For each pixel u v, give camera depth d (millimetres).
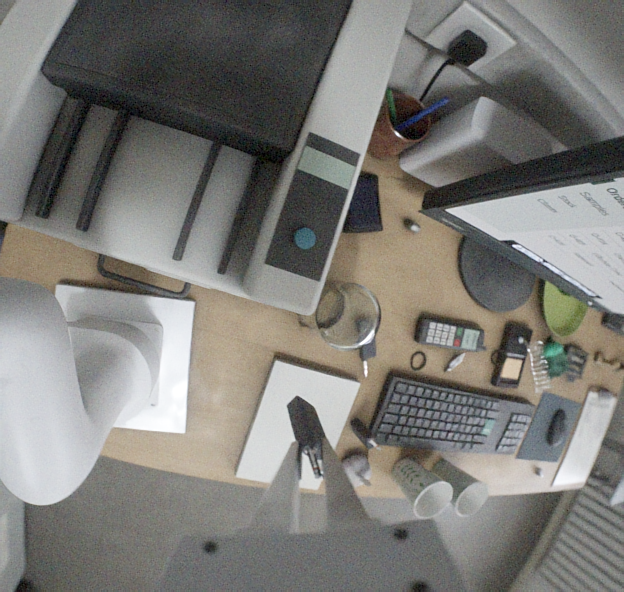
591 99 340
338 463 208
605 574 1424
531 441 726
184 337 461
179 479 1214
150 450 475
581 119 380
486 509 1762
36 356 178
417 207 565
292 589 94
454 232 592
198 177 313
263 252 270
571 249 378
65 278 417
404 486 548
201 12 232
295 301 280
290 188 269
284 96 262
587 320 752
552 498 1998
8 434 164
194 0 228
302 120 271
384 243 553
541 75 341
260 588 95
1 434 162
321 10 261
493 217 387
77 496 1093
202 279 326
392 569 99
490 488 705
